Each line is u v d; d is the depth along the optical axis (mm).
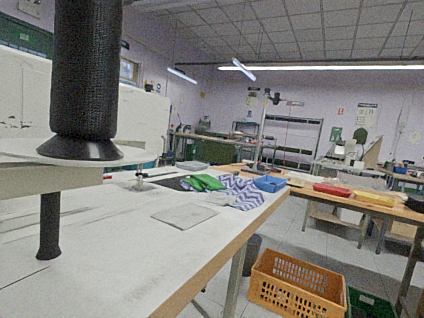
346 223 2337
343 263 1934
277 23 4633
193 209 550
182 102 6508
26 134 348
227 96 7476
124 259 319
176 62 5915
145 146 581
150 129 584
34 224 377
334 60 4181
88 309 229
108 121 187
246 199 690
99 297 246
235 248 451
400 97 5360
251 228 534
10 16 3003
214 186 744
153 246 364
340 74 5909
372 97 5618
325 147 6193
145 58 5038
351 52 5488
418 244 1255
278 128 6760
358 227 2265
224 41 5907
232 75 7342
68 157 167
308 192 993
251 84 7062
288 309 1230
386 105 5497
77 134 174
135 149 251
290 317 1227
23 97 333
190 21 5080
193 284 310
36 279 259
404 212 842
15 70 322
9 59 314
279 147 6431
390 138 5503
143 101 540
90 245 342
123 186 662
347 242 2392
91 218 432
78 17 161
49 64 357
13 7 2974
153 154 226
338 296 1335
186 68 6333
